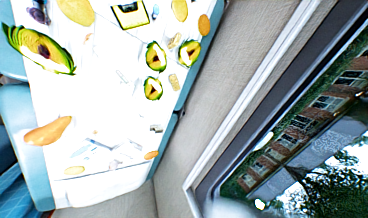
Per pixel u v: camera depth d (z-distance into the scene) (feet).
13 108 0.802
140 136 1.610
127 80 1.049
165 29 1.025
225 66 1.306
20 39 0.572
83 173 1.438
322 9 0.664
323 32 0.628
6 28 0.539
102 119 1.179
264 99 0.843
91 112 1.083
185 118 1.966
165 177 2.297
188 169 1.613
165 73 1.269
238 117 0.982
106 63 0.895
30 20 0.640
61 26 0.709
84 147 1.156
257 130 0.853
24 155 0.996
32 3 0.615
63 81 0.855
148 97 1.113
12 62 0.692
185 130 1.891
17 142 0.921
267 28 0.940
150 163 2.068
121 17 0.791
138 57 1.035
